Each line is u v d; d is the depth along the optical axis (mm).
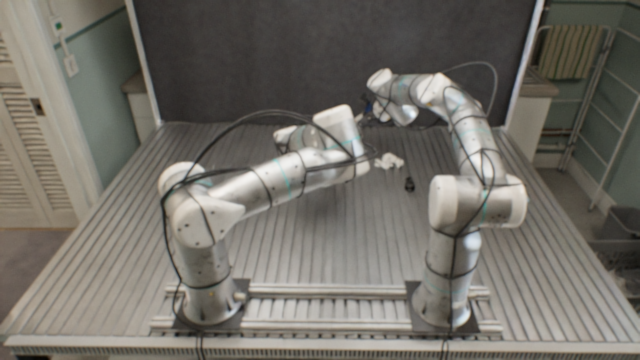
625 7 2798
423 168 1916
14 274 2434
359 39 1996
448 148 2048
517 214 963
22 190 2593
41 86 1819
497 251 1461
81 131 2007
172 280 1332
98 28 2183
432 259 1087
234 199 945
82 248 1440
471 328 1157
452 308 1038
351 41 2001
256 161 1942
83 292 1286
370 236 1514
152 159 1924
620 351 1151
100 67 2204
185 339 1160
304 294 1276
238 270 1369
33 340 1150
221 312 1158
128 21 2510
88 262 1387
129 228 1529
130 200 1665
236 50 2026
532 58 2945
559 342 1171
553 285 1338
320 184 1044
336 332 1173
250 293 1276
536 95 2479
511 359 1171
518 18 1929
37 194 2599
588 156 3190
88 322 1197
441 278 1088
